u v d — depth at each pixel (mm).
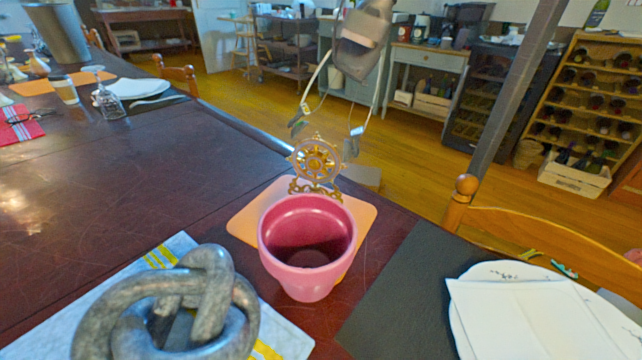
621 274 418
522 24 2045
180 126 884
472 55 1853
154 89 1127
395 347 348
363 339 355
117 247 475
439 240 498
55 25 1406
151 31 4918
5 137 792
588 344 341
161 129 863
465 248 484
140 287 292
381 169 1876
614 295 1086
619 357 328
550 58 1589
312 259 447
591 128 1813
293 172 676
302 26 3523
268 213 382
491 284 399
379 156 2164
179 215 543
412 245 487
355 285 422
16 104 1015
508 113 627
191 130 861
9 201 568
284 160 722
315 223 435
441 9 2359
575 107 1810
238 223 526
